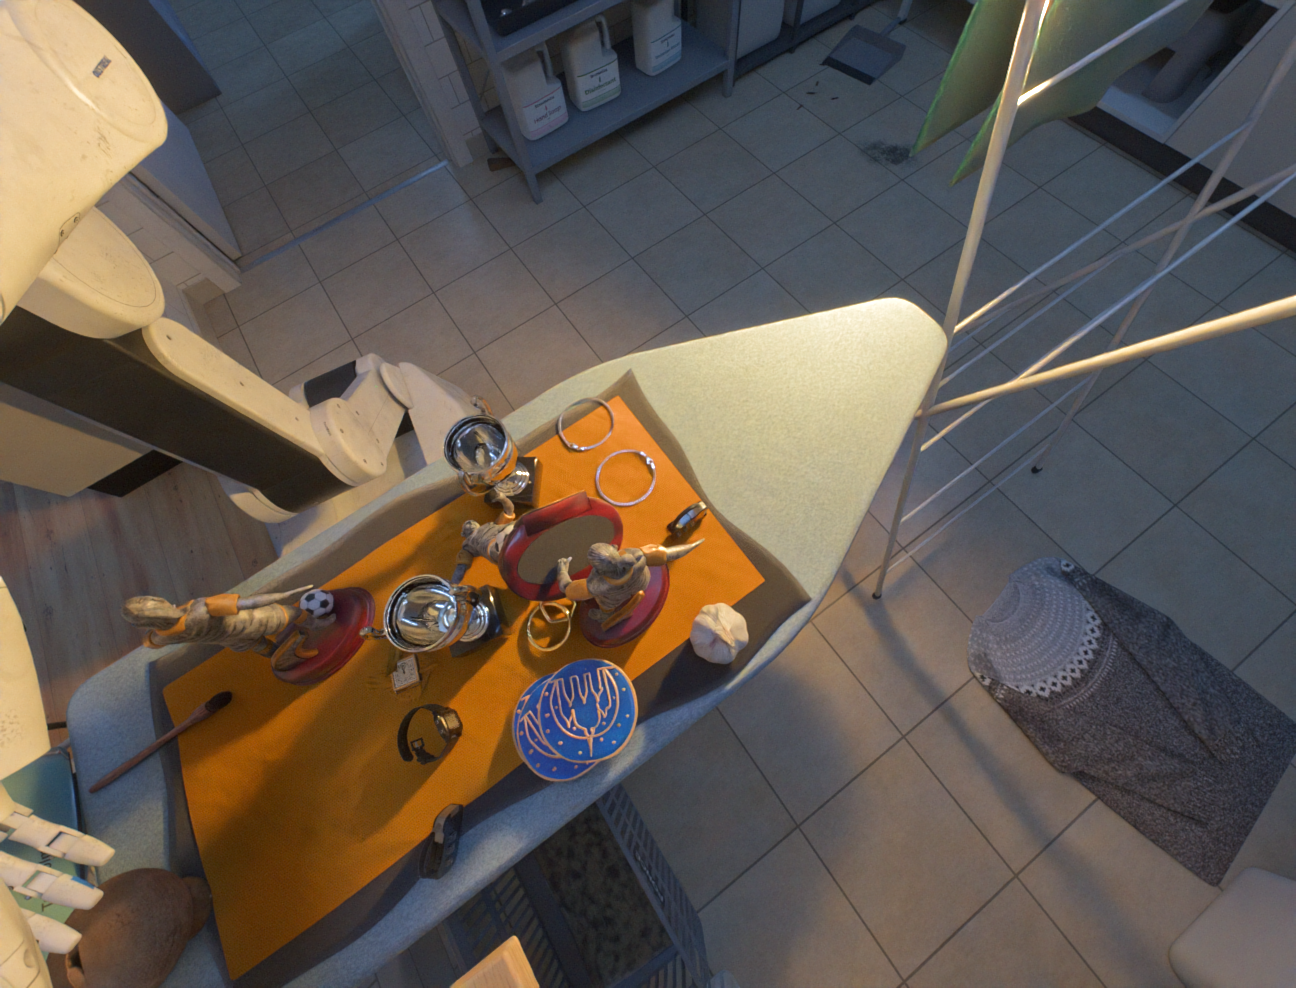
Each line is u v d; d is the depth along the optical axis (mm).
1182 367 1444
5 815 168
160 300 538
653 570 453
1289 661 1160
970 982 1004
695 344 567
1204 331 393
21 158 254
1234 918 966
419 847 410
